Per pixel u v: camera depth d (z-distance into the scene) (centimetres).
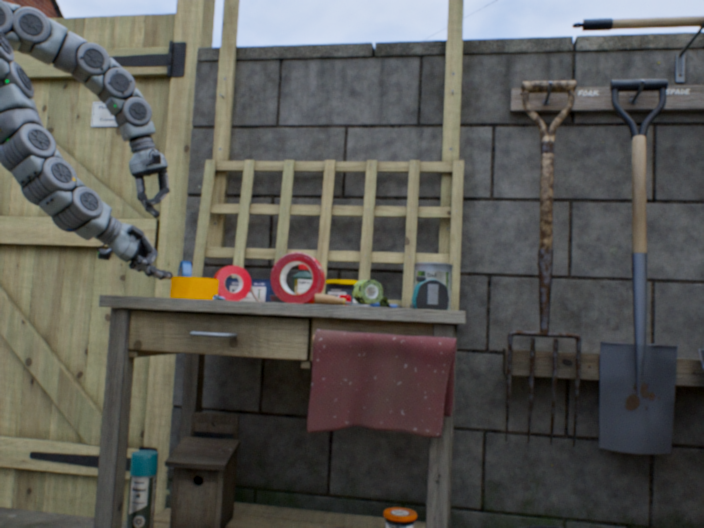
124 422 146.3
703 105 176.2
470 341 183.8
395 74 195.1
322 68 199.4
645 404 164.0
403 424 129.6
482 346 183.1
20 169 124.9
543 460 177.5
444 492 130.4
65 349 214.2
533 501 177.0
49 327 216.0
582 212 181.6
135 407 207.9
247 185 193.8
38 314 217.1
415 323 135.7
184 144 210.2
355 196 194.1
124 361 145.6
